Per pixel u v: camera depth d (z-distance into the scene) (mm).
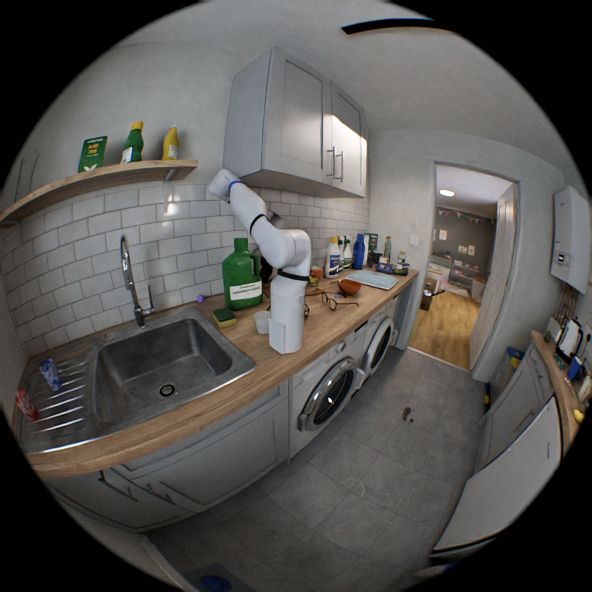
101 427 208
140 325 590
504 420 531
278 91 450
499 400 724
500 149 614
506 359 992
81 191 309
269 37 296
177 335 688
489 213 3165
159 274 701
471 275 4365
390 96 773
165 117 440
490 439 564
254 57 473
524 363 574
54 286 332
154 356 624
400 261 1663
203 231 792
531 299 814
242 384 425
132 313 644
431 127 1003
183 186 649
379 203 1752
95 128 230
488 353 1226
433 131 1041
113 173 320
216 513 524
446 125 854
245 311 783
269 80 405
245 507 598
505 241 1120
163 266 705
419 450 868
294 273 498
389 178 1579
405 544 253
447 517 305
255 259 800
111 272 536
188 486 381
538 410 242
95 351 421
